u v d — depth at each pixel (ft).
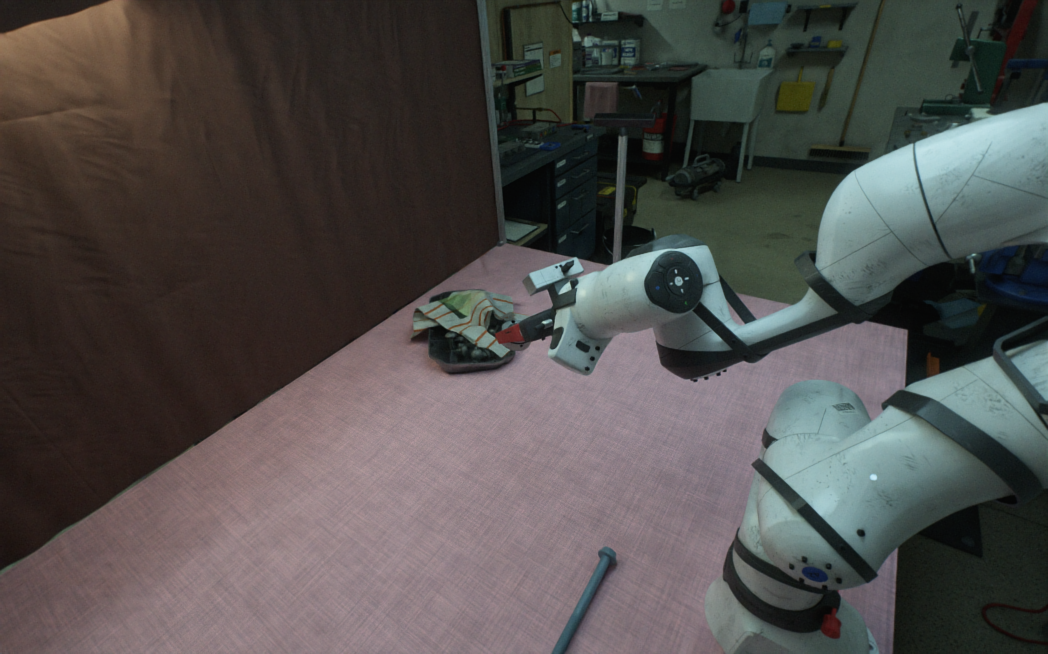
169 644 2.476
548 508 2.969
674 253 1.719
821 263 1.570
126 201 2.915
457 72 4.870
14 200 2.523
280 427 3.738
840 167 14.404
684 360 1.951
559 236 8.879
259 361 3.918
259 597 2.644
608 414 3.591
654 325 1.797
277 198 3.665
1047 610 4.475
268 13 3.282
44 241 2.662
